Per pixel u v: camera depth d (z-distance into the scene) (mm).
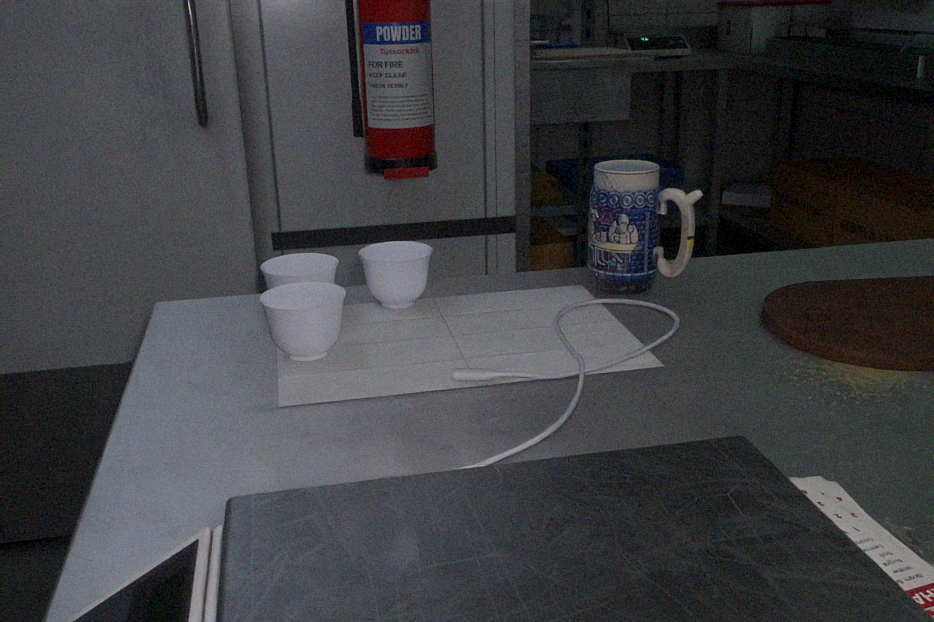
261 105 1936
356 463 671
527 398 768
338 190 2028
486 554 385
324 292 878
